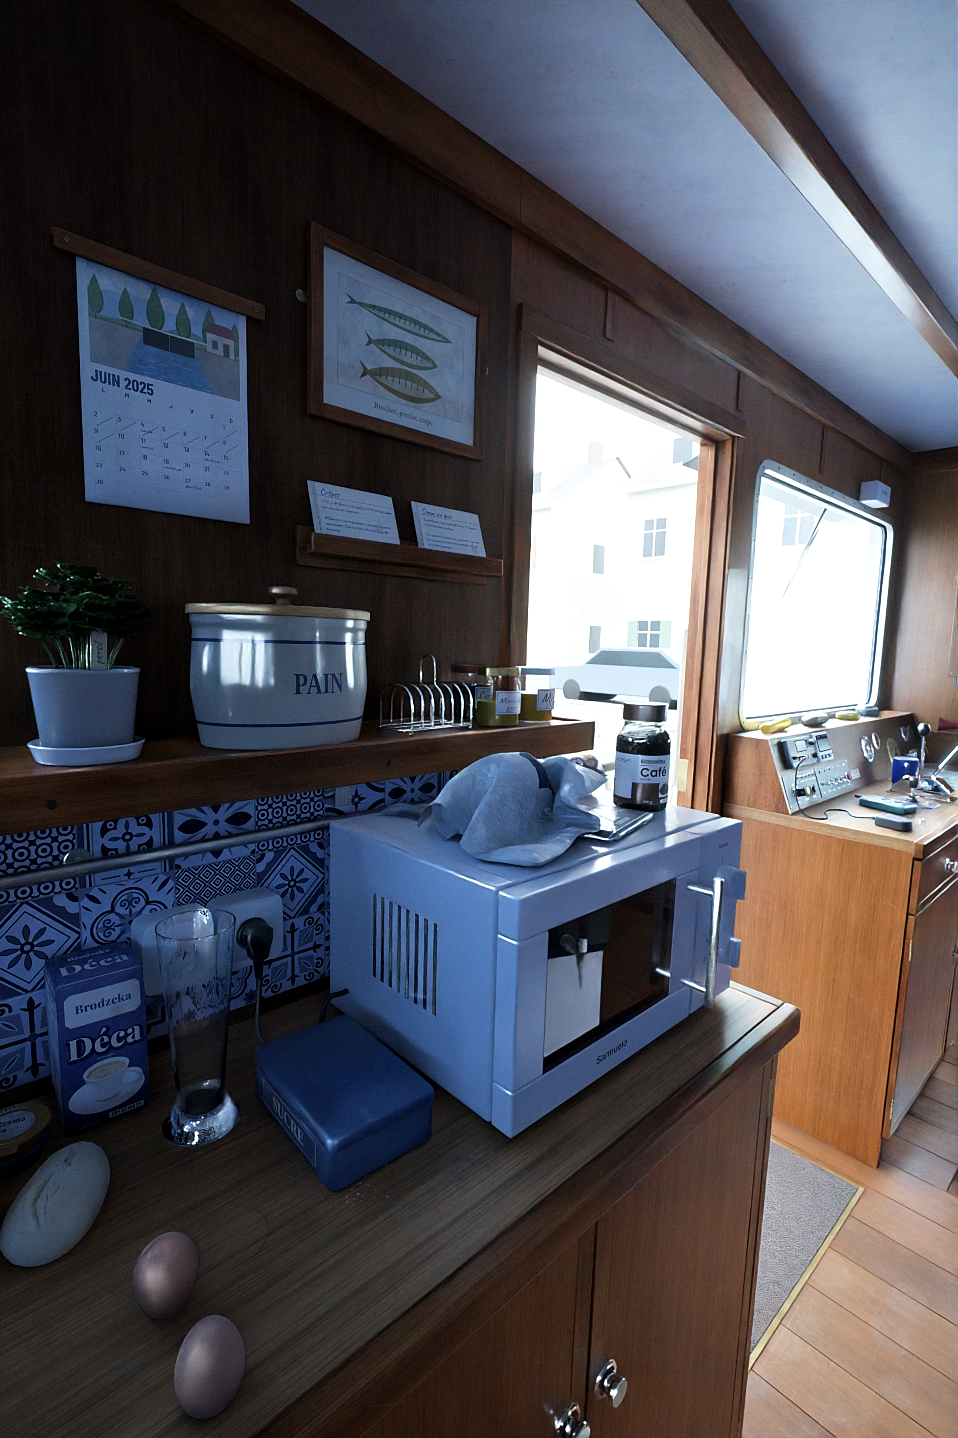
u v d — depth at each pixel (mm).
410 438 1145
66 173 790
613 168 1238
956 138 1137
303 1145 637
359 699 923
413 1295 511
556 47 988
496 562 1261
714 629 1985
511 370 1306
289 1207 588
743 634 2085
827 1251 1579
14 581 801
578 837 823
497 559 1263
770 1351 1349
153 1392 440
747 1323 1010
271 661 816
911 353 1966
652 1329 790
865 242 1339
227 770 759
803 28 944
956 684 2898
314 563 1052
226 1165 632
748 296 1677
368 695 1163
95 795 669
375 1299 507
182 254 886
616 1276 716
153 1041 798
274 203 960
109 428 846
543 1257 572
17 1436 412
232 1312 494
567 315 1396
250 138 927
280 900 851
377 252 1080
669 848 802
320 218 1009
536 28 958
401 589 1186
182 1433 417
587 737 1207
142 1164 630
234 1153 647
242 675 809
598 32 961
